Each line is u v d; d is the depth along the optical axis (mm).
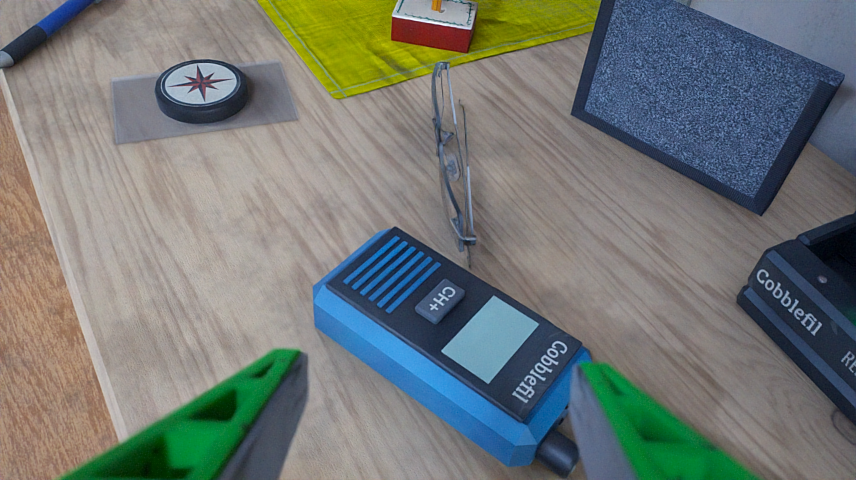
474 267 359
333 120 427
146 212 366
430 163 408
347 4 513
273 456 86
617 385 96
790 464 300
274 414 86
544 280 357
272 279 344
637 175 415
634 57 397
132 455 72
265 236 362
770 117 365
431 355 278
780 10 444
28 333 1246
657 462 76
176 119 411
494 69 475
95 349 312
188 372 307
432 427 299
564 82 472
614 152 428
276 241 360
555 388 276
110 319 322
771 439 307
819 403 321
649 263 370
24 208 1437
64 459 1103
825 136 446
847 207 411
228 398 89
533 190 400
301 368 101
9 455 1100
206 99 411
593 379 97
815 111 349
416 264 308
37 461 1097
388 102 443
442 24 470
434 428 298
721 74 370
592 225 385
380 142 417
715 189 408
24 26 466
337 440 291
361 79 455
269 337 322
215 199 376
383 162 406
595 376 98
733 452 302
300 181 390
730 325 347
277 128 418
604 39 404
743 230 392
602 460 83
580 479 288
